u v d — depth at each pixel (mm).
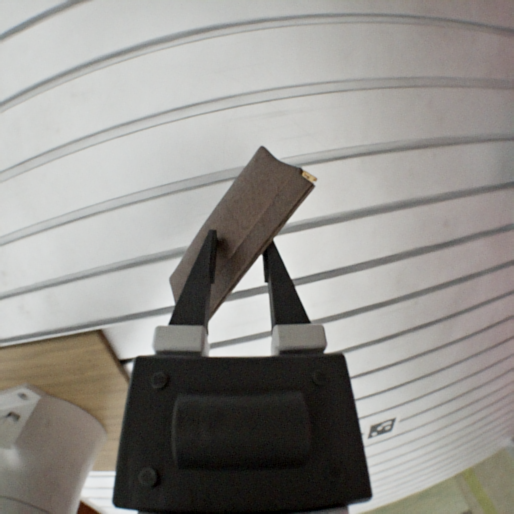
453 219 283
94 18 166
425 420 472
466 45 201
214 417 77
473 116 233
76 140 208
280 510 67
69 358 288
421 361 381
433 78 226
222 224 174
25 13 151
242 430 74
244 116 218
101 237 246
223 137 223
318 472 75
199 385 94
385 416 435
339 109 223
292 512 67
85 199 229
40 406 292
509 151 253
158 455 76
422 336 356
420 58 207
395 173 253
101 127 206
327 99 218
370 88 218
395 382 393
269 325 311
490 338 391
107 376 305
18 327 276
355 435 83
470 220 286
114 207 245
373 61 206
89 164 217
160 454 77
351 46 200
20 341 286
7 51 162
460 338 383
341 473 73
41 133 198
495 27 196
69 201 227
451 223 285
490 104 229
